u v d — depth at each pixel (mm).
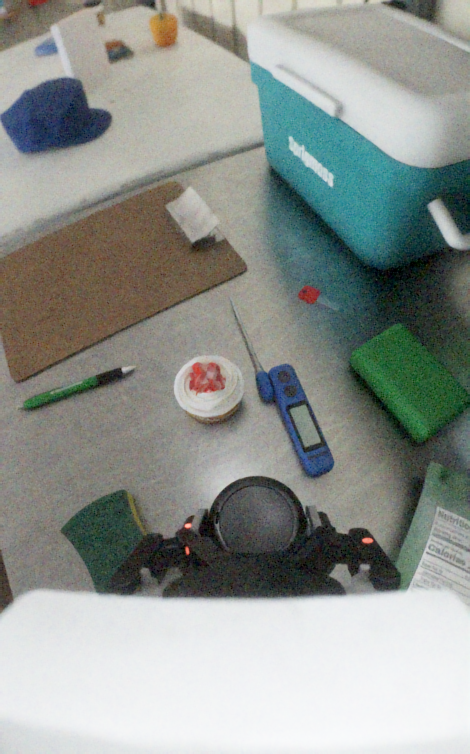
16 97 915
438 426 345
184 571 217
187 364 380
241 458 377
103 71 861
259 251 498
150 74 875
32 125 662
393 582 158
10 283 510
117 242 525
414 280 459
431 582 270
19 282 509
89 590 330
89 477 380
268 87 432
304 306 453
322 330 436
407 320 433
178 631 67
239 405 403
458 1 435
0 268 527
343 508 347
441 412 348
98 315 468
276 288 468
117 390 422
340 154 387
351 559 208
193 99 780
